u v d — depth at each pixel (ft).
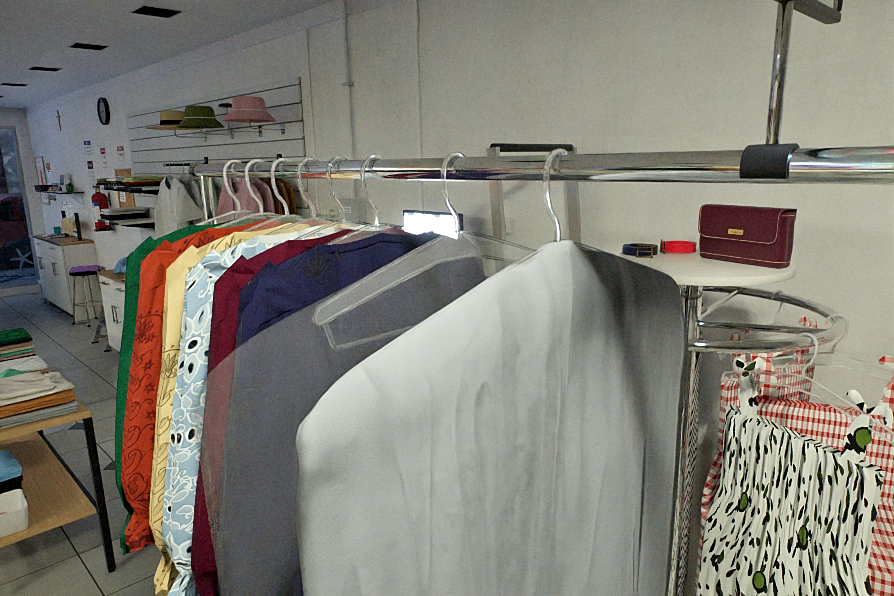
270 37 11.871
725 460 4.571
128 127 18.262
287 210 11.751
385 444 1.505
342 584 1.515
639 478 2.473
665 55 6.469
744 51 5.915
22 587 8.457
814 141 5.620
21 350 10.236
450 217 8.183
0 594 8.326
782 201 5.897
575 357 2.071
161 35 12.795
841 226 5.581
